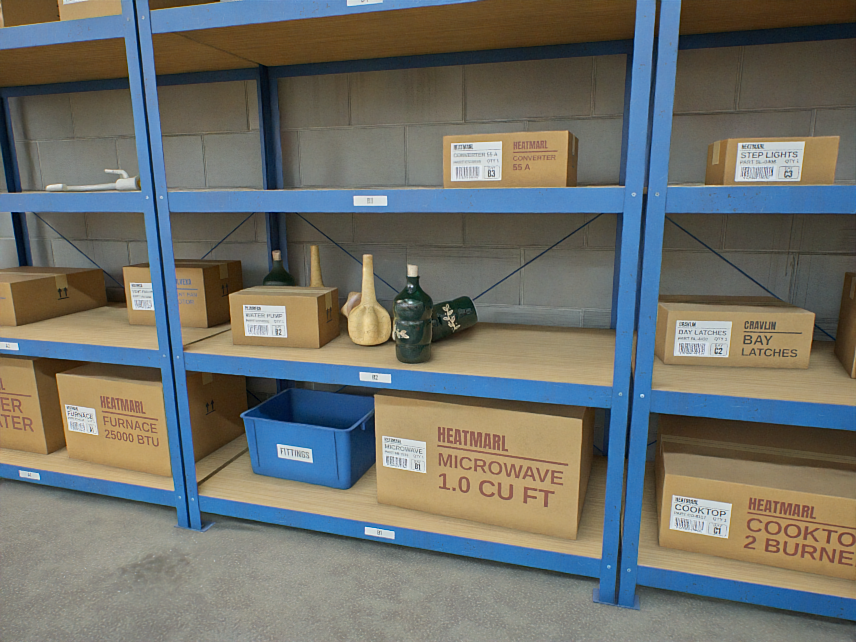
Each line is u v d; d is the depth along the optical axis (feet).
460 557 5.298
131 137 7.520
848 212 3.671
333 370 4.954
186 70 6.765
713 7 4.598
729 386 4.283
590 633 4.367
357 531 5.229
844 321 4.862
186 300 6.269
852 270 5.561
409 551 5.393
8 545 5.517
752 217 5.708
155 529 5.773
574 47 5.669
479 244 6.531
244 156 7.113
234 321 5.527
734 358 4.753
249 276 7.447
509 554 4.848
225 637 4.350
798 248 5.652
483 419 4.928
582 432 4.703
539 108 6.051
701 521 4.614
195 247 7.585
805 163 4.037
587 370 4.696
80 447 6.367
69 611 4.631
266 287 5.874
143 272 6.311
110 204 5.244
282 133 6.911
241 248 7.395
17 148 8.064
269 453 5.916
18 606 4.690
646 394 4.250
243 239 7.361
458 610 4.620
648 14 3.745
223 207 4.925
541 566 4.788
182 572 5.108
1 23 5.472
